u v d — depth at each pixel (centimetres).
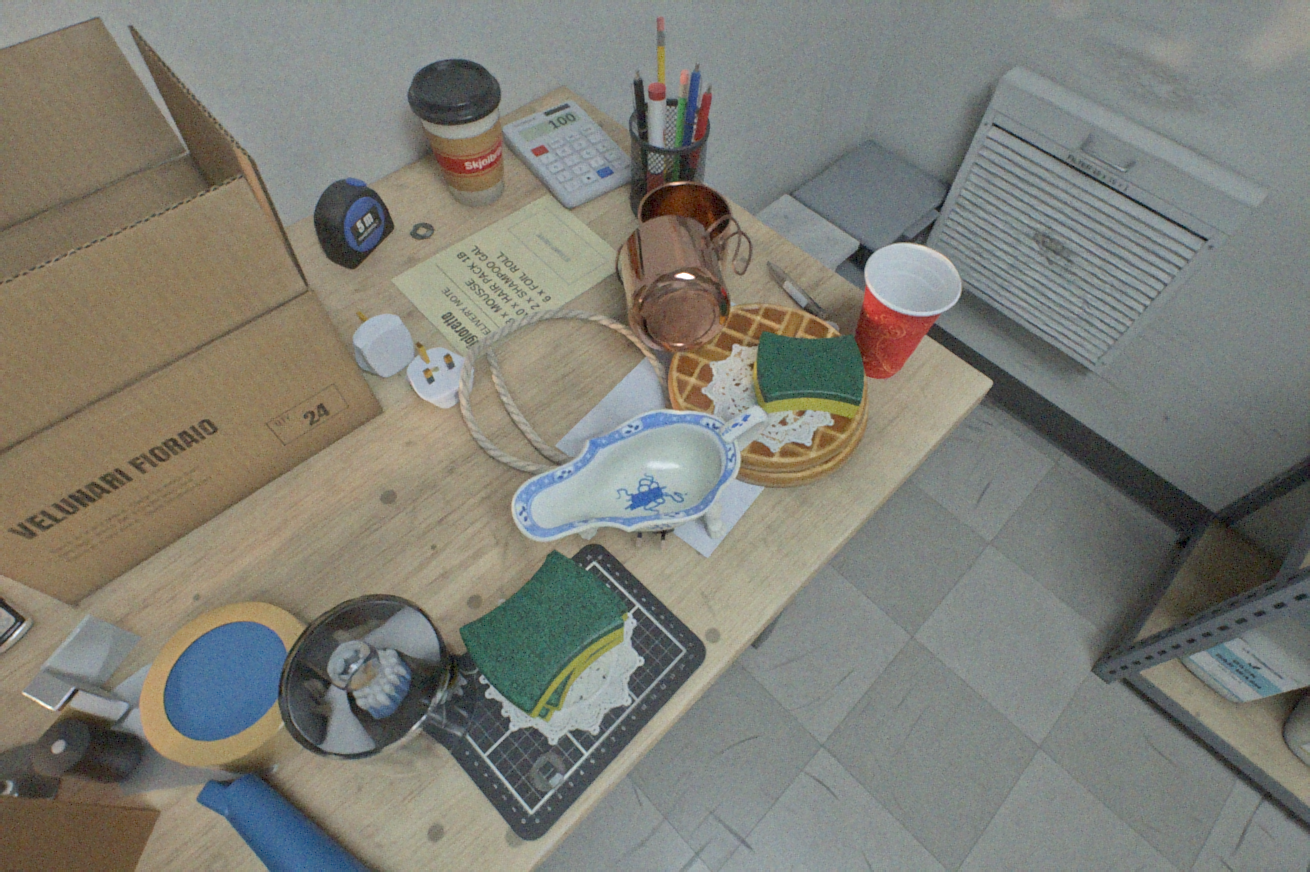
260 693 44.0
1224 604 112.3
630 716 49.0
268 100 64.0
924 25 133.0
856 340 63.7
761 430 52.3
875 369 64.0
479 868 44.3
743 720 135.2
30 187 49.4
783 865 123.0
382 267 70.2
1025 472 166.3
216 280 42.4
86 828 39.3
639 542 54.5
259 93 63.1
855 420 58.3
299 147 68.8
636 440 53.3
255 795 42.2
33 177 49.1
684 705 50.0
